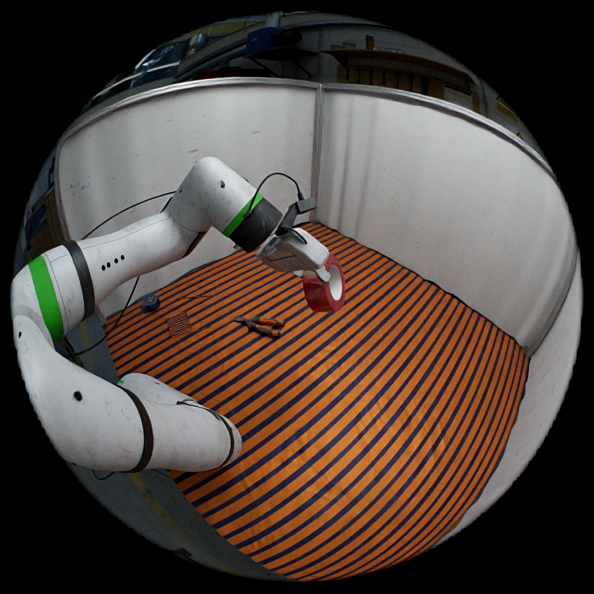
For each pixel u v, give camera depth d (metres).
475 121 0.607
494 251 0.835
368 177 1.155
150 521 0.708
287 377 0.781
